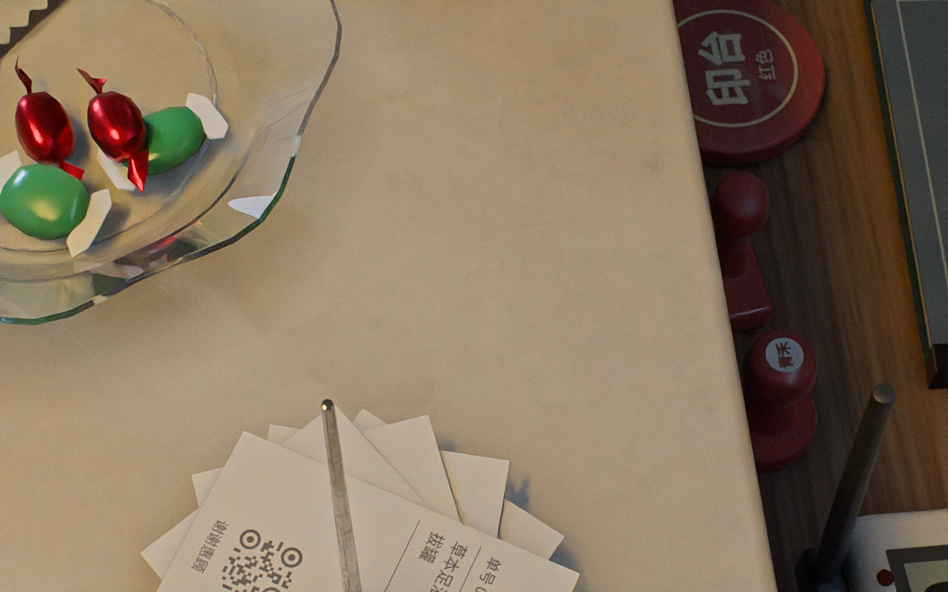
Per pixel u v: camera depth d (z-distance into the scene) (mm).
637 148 516
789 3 845
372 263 499
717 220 728
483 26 534
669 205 508
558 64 528
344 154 514
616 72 527
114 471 472
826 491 740
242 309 493
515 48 531
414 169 512
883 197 800
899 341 770
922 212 779
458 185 510
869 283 782
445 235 503
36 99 503
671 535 466
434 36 532
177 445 475
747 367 702
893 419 754
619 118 520
